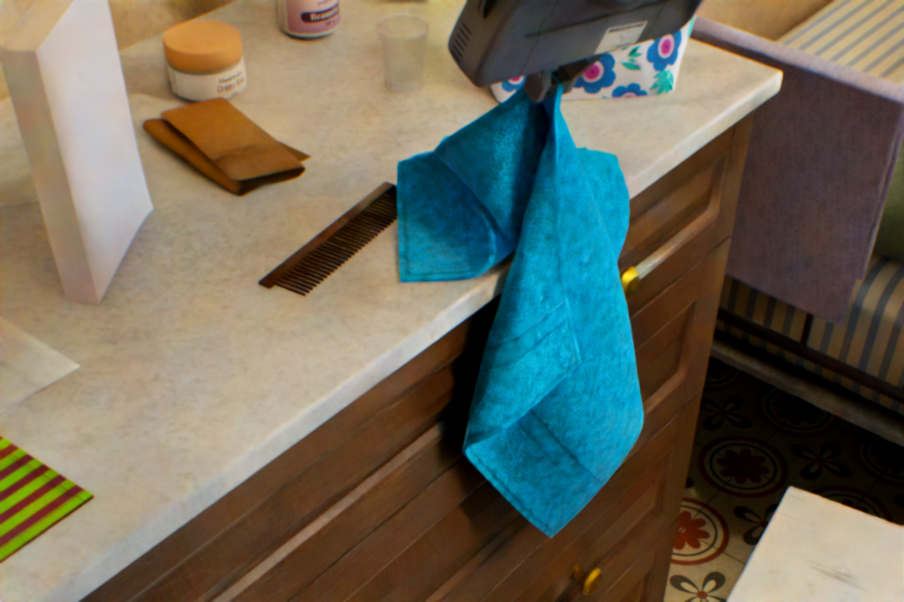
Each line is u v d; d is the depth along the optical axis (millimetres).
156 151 1044
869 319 1655
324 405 835
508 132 905
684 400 1444
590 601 1505
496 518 1179
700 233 1256
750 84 1175
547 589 1373
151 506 755
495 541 1213
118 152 908
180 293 906
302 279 920
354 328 886
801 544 892
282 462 853
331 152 1055
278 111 1100
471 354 1007
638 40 874
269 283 913
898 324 1632
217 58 1075
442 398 991
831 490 2127
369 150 1060
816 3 2494
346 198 1005
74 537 734
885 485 2141
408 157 1055
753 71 1195
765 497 2108
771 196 1582
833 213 1538
